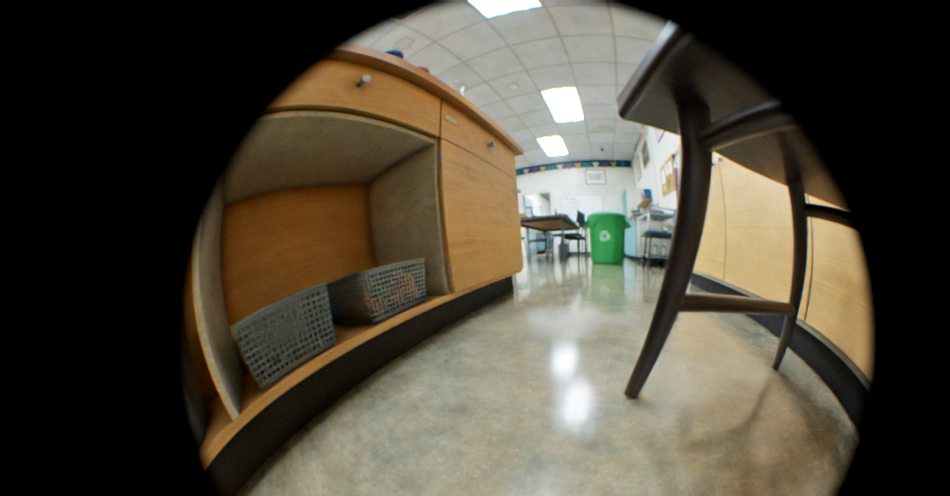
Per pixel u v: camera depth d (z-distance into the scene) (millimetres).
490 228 816
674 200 2159
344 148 262
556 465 226
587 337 556
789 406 174
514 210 1021
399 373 447
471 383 401
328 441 234
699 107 73
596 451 238
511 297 1063
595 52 702
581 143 3654
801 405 154
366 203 588
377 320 424
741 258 579
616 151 3854
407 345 559
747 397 246
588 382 376
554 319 706
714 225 764
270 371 177
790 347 336
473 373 435
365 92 137
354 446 238
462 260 670
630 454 223
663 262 3134
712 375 331
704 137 93
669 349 453
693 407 270
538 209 7817
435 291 660
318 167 266
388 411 323
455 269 641
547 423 294
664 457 205
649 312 717
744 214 471
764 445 148
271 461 139
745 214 464
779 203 232
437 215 544
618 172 4599
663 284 225
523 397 354
